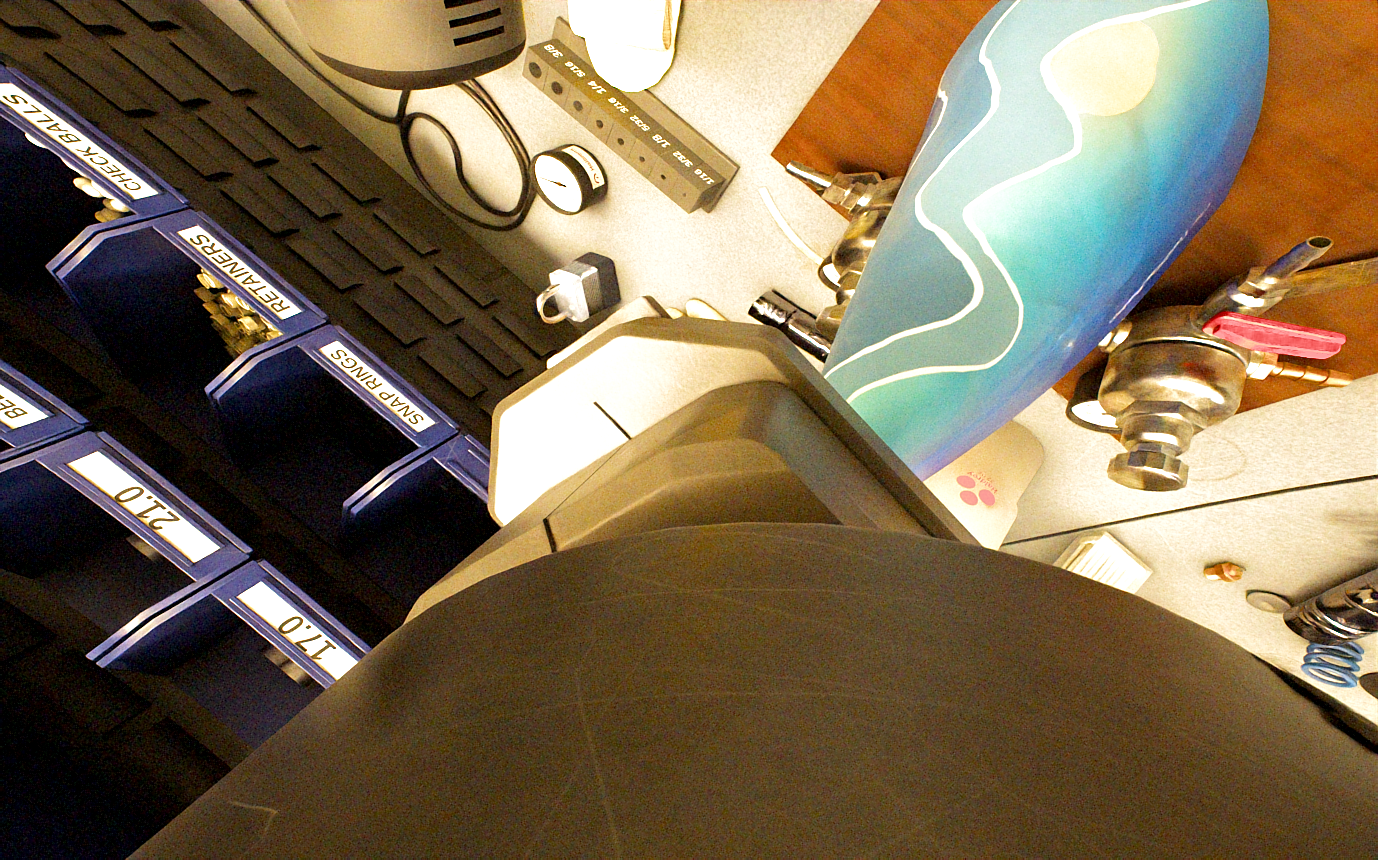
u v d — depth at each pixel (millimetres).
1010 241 203
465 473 427
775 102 431
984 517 427
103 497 360
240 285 426
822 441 90
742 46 420
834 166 431
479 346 670
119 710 479
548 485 112
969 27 342
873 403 191
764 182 474
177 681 490
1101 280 234
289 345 422
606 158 545
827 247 480
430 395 641
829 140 421
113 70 661
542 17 491
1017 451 472
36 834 358
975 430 263
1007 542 578
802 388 102
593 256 626
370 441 535
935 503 118
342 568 562
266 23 684
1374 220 312
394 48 225
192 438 561
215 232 434
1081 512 511
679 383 104
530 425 109
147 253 441
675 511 67
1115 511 493
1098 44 219
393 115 671
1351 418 371
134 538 396
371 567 557
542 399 108
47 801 392
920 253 210
